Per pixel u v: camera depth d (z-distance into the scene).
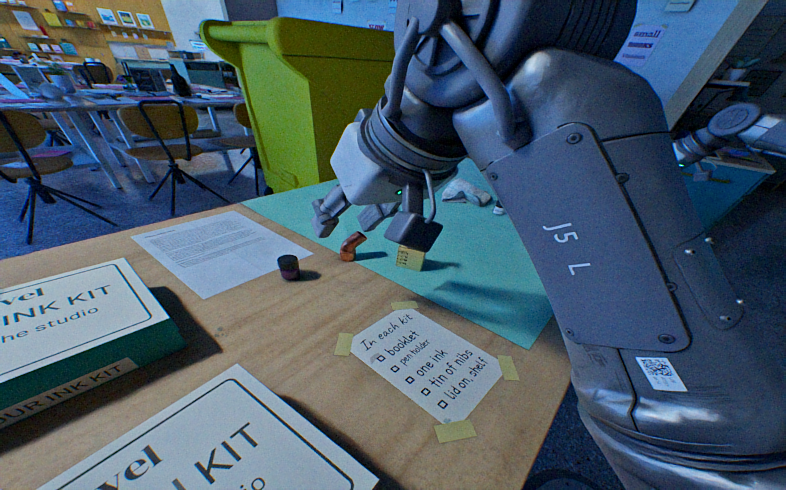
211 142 2.910
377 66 1.425
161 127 1.756
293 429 0.202
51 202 1.765
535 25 0.091
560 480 0.699
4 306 0.272
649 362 0.106
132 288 0.305
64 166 1.649
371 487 0.178
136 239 0.476
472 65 0.098
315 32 1.162
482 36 0.099
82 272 0.320
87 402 0.259
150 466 0.179
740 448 0.093
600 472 0.928
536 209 0.118
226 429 0.199
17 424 0.241
